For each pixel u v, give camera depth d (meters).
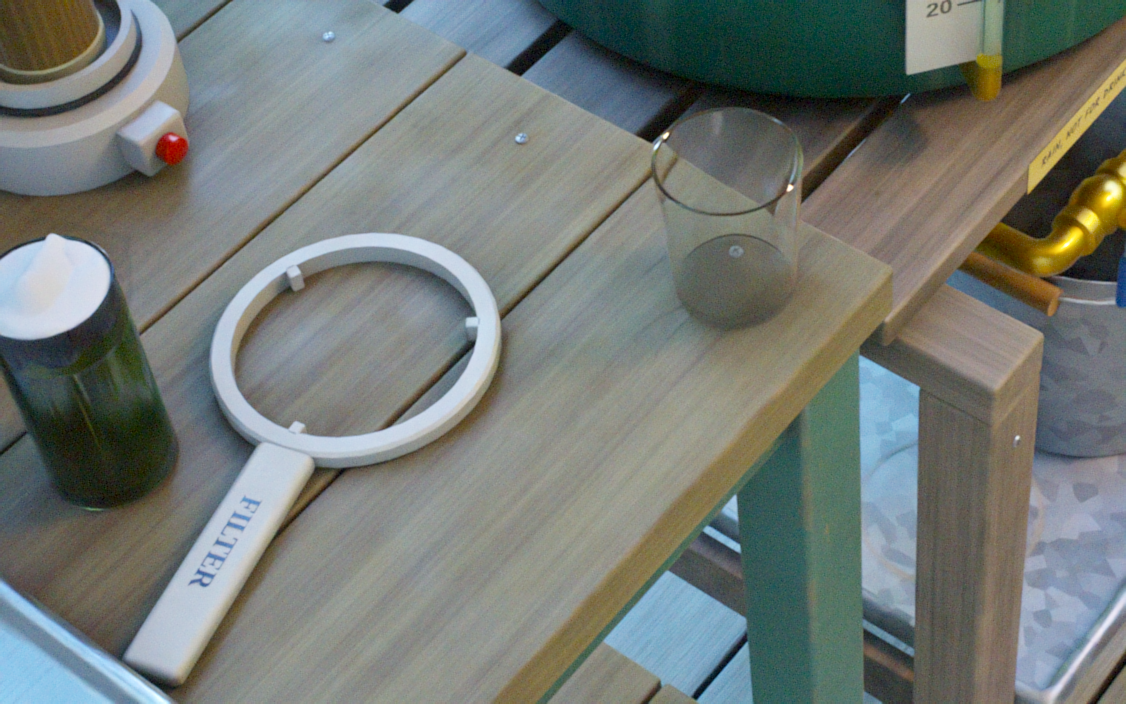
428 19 1.537
